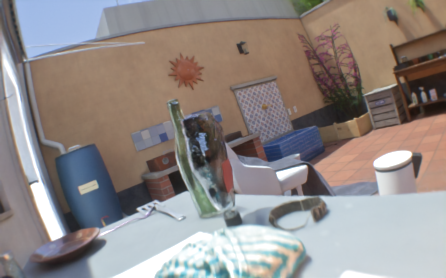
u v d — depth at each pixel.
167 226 0.606
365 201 0.352
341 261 0.243
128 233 0.646
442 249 0.166
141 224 0.698
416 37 3.415
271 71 4.696
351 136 4.368
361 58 4.563
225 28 4.329
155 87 3.615
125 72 3.424
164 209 0.719
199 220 0.574
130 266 0.424
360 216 0.317
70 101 3.021
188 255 0.286
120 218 2.692
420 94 3.748
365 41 4.342
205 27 4.135
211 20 4.188
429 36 3.182
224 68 4.207
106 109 3.251
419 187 1.653
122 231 0.683
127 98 3.405
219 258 0.236
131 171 3.324
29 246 0.854
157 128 3.556
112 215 2.587
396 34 3.735
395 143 2.994
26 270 0.519
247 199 0.605
